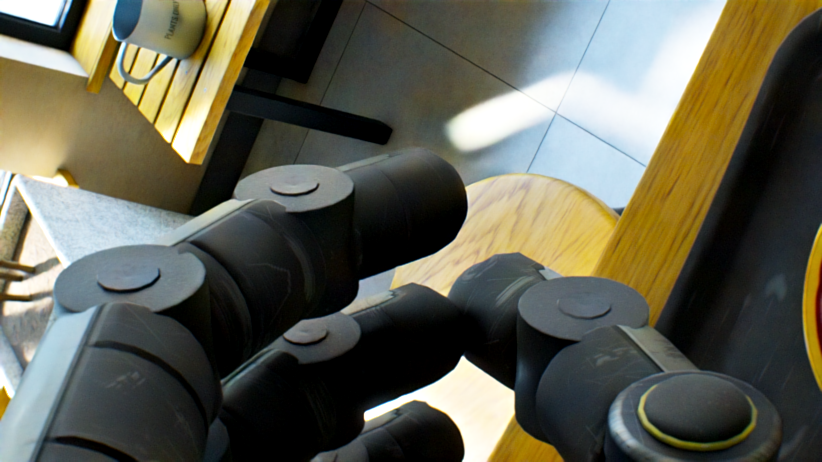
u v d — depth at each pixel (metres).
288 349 0.174
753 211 0.445
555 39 1.765
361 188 0.173
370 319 0.185
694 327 0.452
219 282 0.141
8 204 1.846
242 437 0.151
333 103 2.155
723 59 0.480
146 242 1.863
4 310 1.878
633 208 0.500
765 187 0.444
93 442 0.097
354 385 0.177
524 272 0.198
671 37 1.595
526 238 0.906
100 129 2.051
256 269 0.147
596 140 1.660
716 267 0.447
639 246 0.493
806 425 0.405
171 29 1.702
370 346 0.180
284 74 2.202
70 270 0.137
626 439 0.140
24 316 1.802
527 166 1.752
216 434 0.147
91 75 1.976
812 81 0.438
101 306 0.126
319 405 0.166
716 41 0.485
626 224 0.501
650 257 0.487
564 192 0.885
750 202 0.444
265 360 0.168
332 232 0.164
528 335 0.178
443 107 1.924
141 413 0.106
